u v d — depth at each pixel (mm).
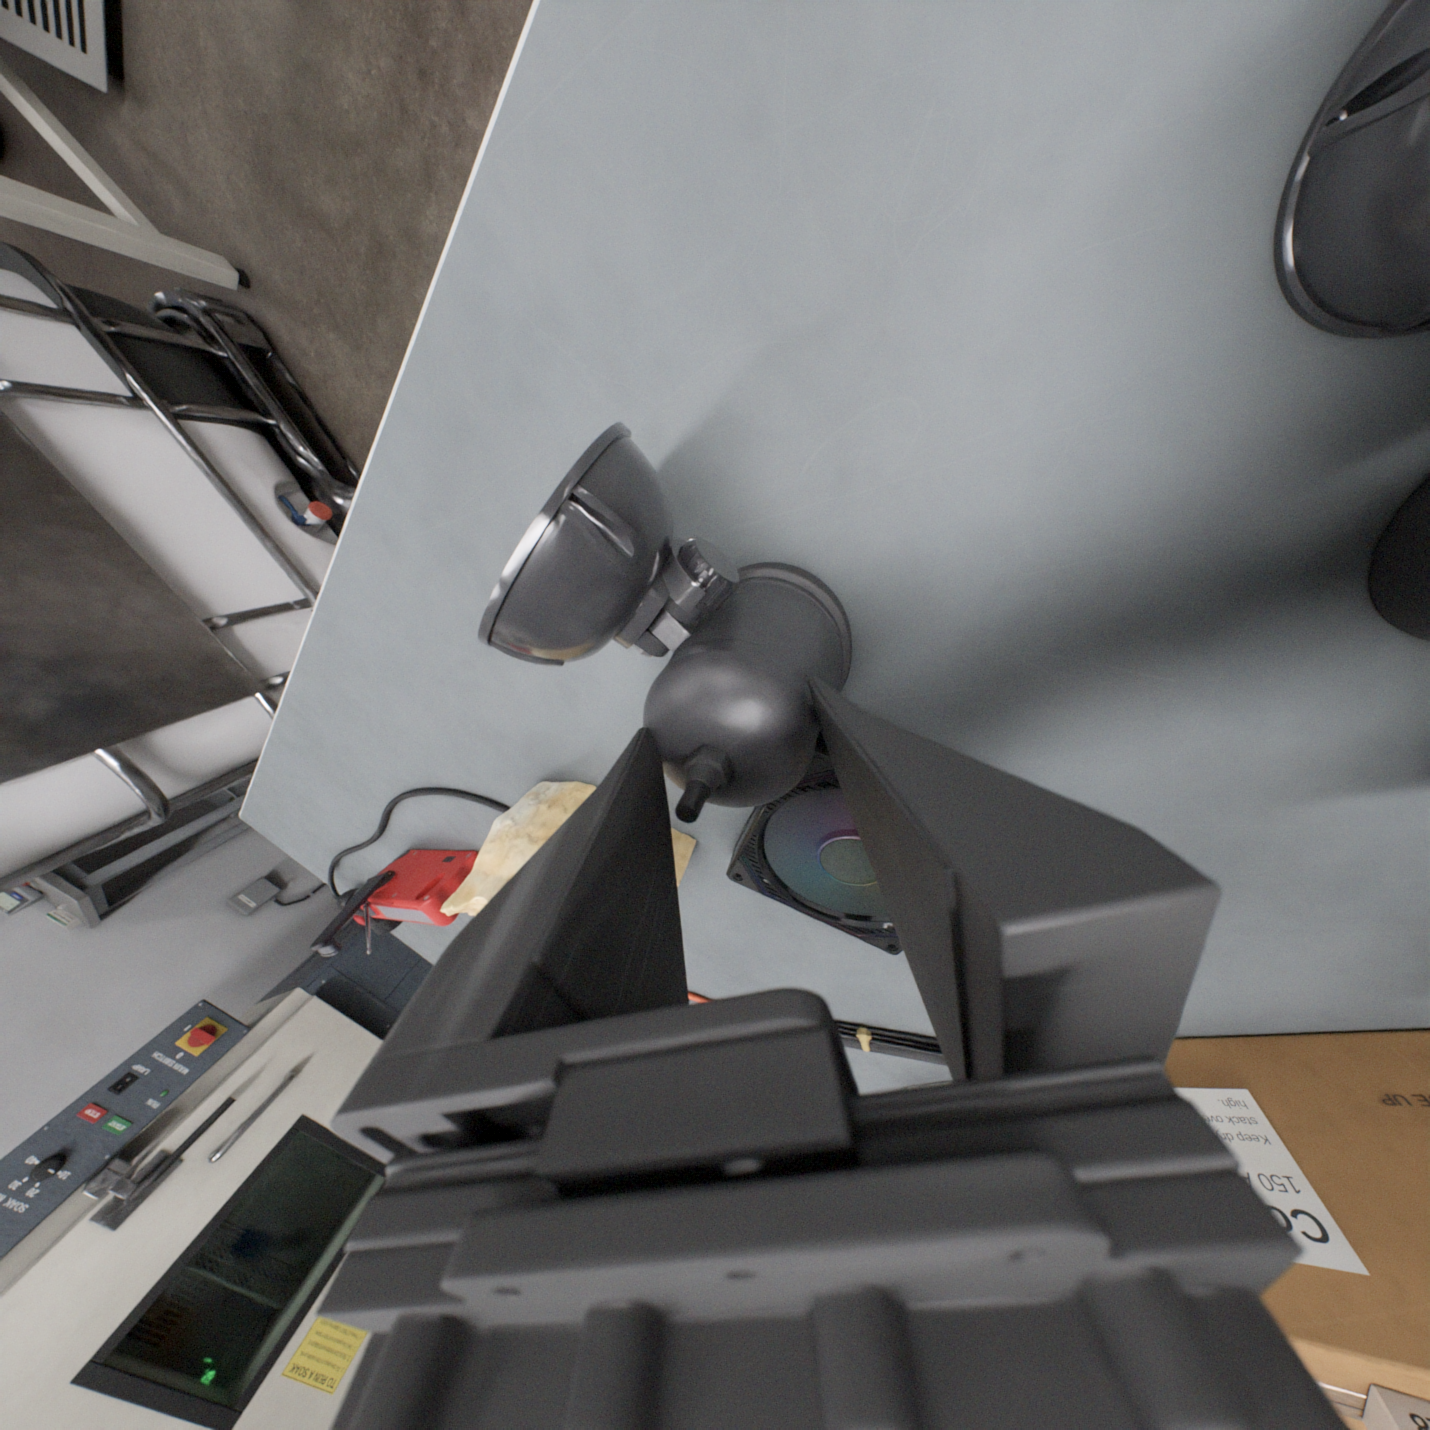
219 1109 993
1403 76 79
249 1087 1070
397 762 342
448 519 207
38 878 1287
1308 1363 169
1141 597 142
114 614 684
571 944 62
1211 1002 224
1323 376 108
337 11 666
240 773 870
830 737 97
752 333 136
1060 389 123
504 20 620
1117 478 129
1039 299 115
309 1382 958
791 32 104
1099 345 116
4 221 1027
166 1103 998
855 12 100
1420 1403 155
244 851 2027
